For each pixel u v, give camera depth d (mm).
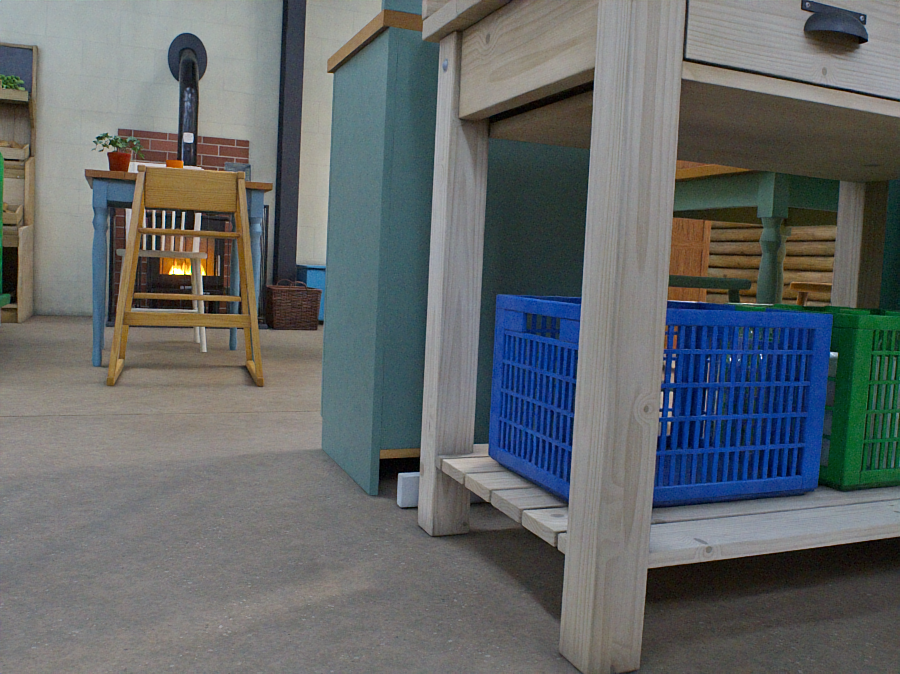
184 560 1205
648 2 857
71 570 1141
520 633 1021
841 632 1059
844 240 1716
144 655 911
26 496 1466
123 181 3112
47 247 5308
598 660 912
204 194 2839
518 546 1345
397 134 1551
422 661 936
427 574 1204
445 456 1351
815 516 1099
